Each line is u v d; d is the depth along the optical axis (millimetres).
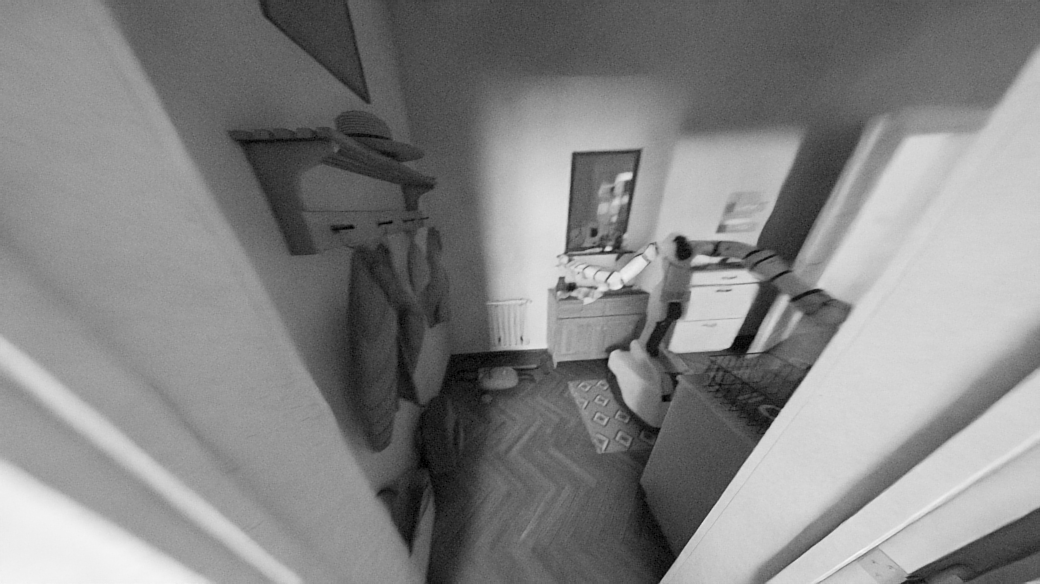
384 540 536
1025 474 244
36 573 192
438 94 1619
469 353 2615
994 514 261
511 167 1837
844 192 1677
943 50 1654
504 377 1943
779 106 1751
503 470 1455
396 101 1487
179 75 438
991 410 254
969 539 276
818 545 404
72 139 165
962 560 328
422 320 1046
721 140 1829
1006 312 249
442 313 1745
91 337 162
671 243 1436
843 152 1912
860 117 1809
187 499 206
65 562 200
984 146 255
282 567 285
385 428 805
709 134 1807
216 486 225
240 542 244
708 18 1520
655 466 1153
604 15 1489
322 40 815
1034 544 289
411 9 1434
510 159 1813
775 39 1582
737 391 844
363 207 1034
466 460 1535
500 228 2039
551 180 1892
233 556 246
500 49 1534
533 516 1231
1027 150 234
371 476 972
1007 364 250
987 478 264
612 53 1571
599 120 1732
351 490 435
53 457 152
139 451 179
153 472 187
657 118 1745
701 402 861
